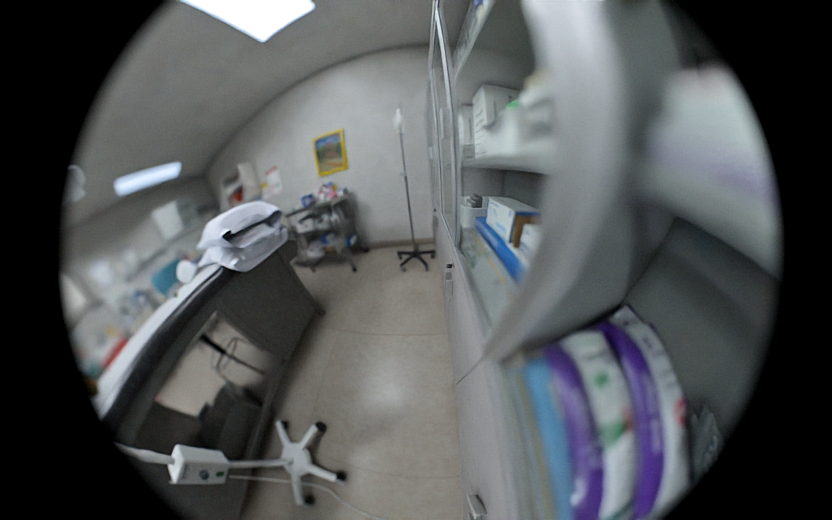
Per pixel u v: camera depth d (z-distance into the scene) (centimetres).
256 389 37.7
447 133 34.2
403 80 89.4
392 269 161.3
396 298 124.6
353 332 95.3
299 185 151.6
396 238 201.3
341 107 102.3
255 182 130.4
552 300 8.7
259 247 53.5
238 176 120.4
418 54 68.4
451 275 67.2
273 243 63.6
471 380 29.3
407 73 84.1
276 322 59.6
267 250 58.8
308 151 127.6
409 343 87.8
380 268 164.6
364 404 51.5
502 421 10.8
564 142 5.2
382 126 121.2
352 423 40.6
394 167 149.1
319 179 150.6
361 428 38.9
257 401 29.6
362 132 123.4
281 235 70.3
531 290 11.8
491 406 15.3
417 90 97.3
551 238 8.7
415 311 111.3
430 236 199.3
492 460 7.7
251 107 58.3
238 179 123.3
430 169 150.6
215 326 58.4
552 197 8.0
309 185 153.5
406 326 99.8
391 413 48.2
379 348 84.7
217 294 26.3
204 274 25.2
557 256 8.2
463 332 42.7
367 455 26.0
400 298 124.4
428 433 38.3
